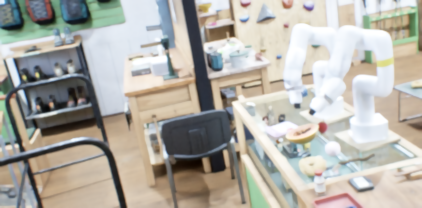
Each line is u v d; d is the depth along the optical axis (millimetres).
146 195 3786
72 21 5393
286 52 6104
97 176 4300
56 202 3946
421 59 6111
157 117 3751
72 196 4000
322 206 1585
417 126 4190
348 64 1811
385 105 4789
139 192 3857
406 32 6431
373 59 6285
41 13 5284
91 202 3836
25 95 5678
